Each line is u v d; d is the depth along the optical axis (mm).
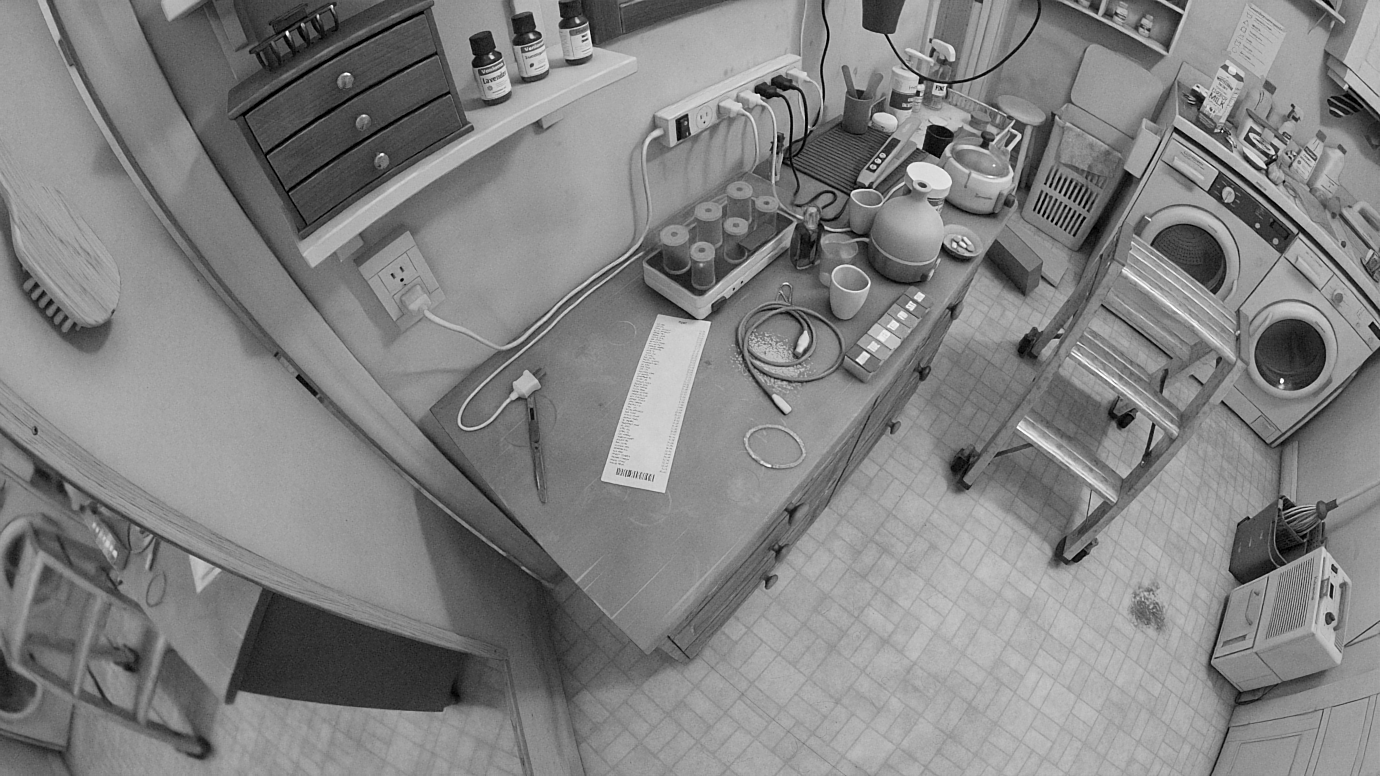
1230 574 1156
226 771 202
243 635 289
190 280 315
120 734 126
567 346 725
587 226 744
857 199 815
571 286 795
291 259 416
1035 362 1671
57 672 98
